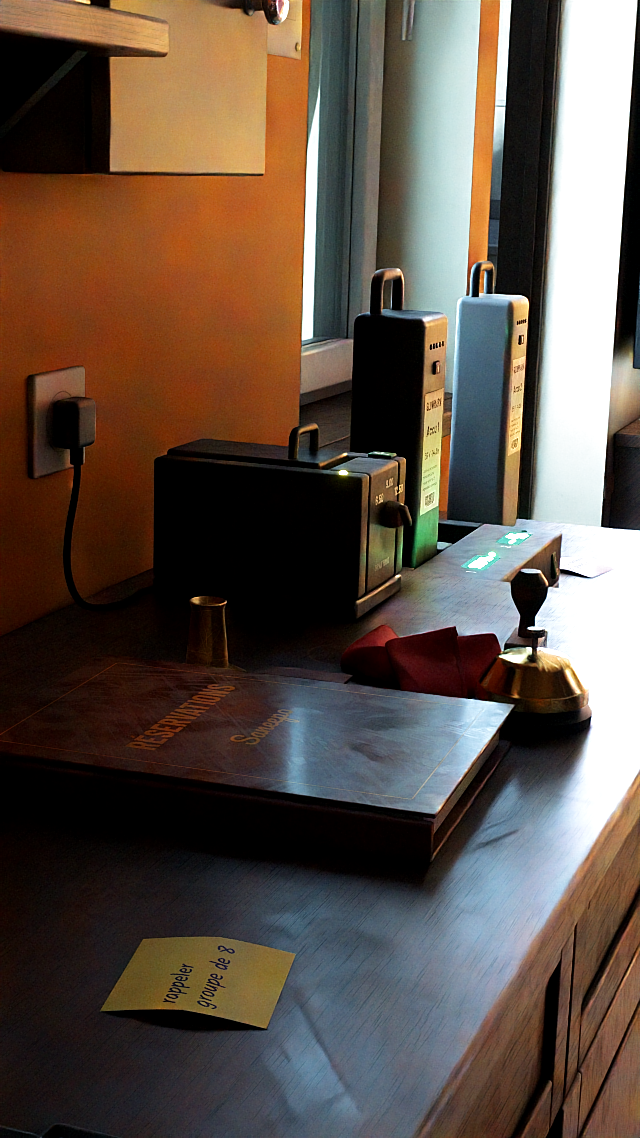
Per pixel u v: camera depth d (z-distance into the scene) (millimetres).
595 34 3438
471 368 2144
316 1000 791
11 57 1131
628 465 3673
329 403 2389
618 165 3474
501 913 890
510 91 3499
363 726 1093
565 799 1055
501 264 3578
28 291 1365
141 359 1561
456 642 1264
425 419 1687
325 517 1432
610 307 3537
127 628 1408
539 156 3503
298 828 966
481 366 2139
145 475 1595
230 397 1757
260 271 1794
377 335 1669
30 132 1291
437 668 1245
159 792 989
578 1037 1074
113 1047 743
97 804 1003
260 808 971
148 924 864
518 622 1466
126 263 1514
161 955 825
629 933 1220
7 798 1022
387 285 2549
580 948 1046
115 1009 773
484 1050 767
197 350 1671
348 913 884
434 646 1265
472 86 2445
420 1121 694
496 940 859
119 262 1502
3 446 1355
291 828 968
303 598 1454
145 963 818
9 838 967
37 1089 708
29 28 1004
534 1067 984
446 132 2472
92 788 1002
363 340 1675
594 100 3465
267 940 850
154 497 1486
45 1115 689
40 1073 720
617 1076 1248
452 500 2188
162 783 992
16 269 1344
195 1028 762
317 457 1479
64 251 1411
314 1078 723
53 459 1417
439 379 1718
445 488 2520
